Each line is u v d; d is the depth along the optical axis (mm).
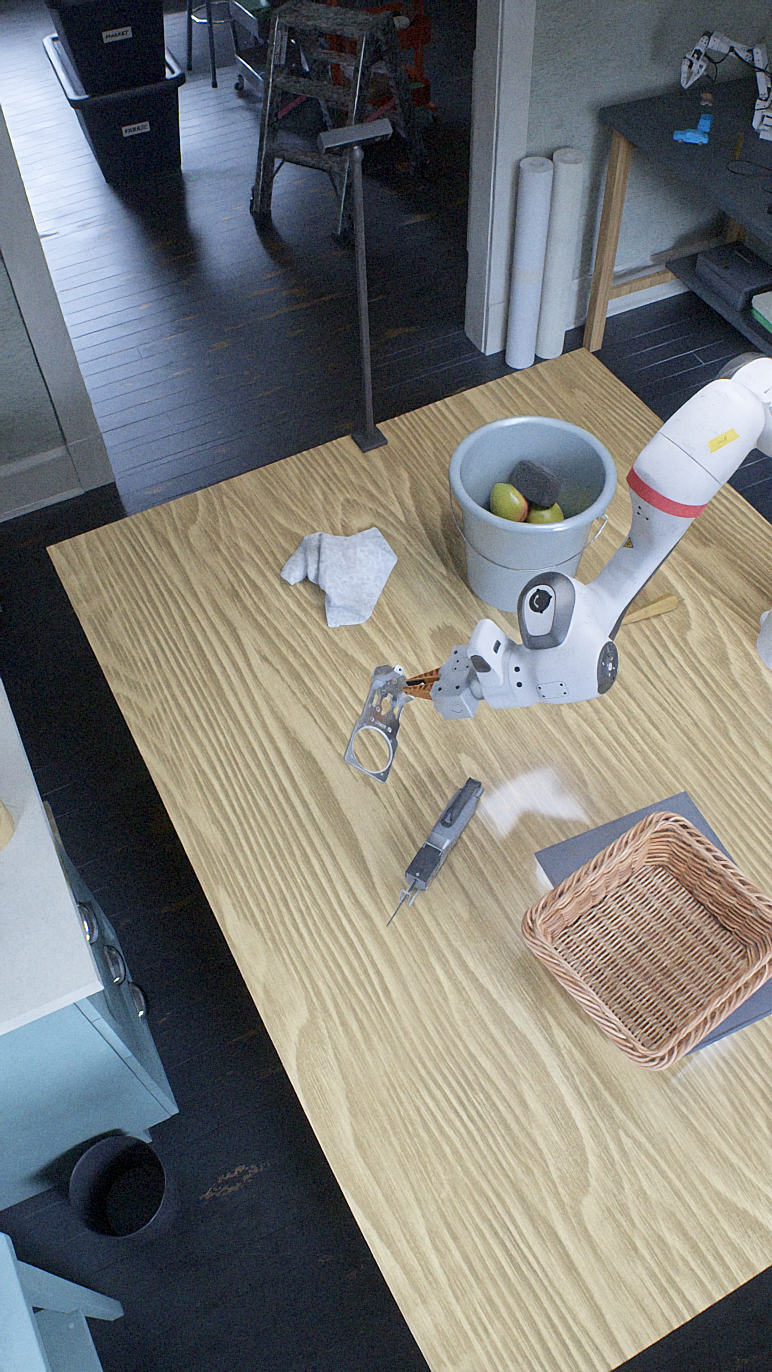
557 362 2335
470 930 1560
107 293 3991
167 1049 2307
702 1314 1967
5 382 2955
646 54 3052
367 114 4202
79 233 4258
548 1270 1292
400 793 1700
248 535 2050
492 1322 1259
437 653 1867
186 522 2075
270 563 2005
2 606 3076
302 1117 2215
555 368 2323
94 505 3314
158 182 4479
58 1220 2102
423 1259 1305
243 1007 2357
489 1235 1319
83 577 1997
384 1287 2019
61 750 2775
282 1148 2179
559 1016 1482
